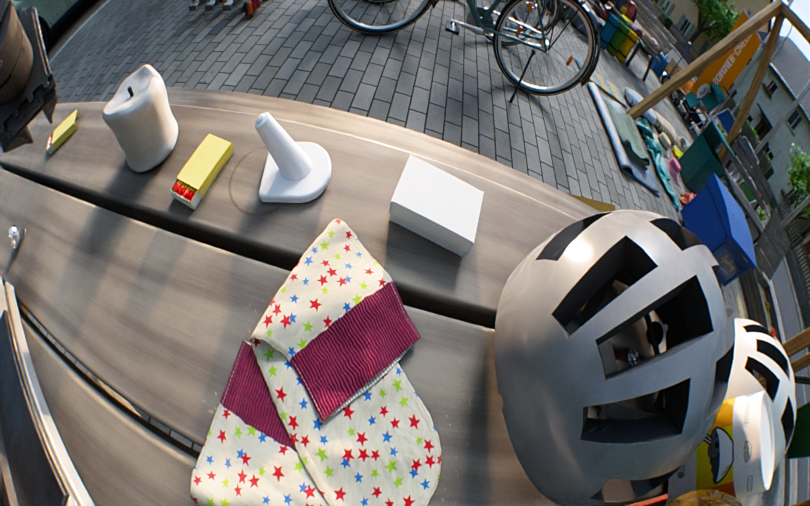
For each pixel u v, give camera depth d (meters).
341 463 0.176
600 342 0.146
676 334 0.236
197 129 0.264
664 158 2.193
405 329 0.222
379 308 0.217
